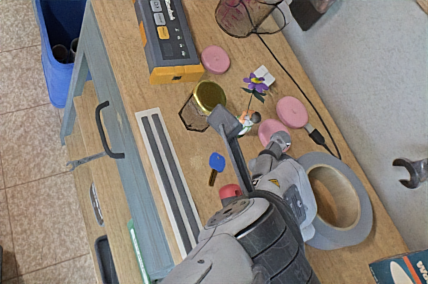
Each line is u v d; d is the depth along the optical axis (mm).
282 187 431
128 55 728
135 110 673
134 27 762
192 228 579
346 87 688
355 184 593
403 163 575
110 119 797
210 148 650
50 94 1568
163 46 703
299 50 778
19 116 1574
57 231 1372
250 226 314
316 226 556
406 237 621
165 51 698
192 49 705
